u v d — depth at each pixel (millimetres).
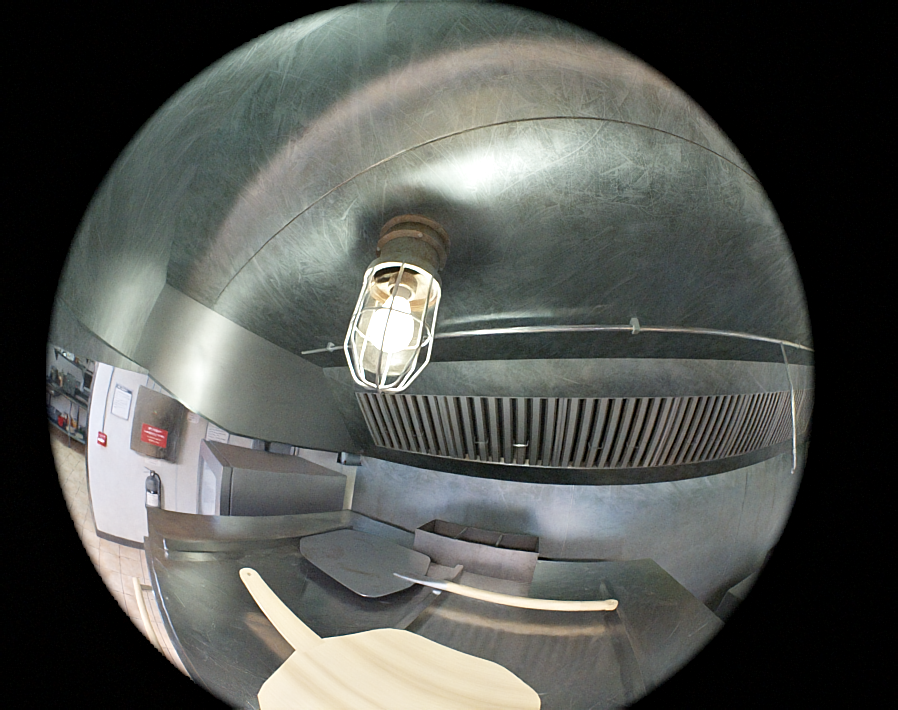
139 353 365
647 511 665
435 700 96
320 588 390
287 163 197
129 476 726
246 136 126
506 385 825
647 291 319
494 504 1029
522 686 111
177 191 131
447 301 521
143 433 937
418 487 1229
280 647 146
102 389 546
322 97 107
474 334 594
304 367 1112
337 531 729
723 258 136
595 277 344
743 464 353
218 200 222
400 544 806
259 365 877
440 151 197
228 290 522
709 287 213
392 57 65
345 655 168
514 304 487
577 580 480
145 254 157
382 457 1367
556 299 437
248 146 145
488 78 88
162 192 89
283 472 949
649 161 104
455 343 724
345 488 1439
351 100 121
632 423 697
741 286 139
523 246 329
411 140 184
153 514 257
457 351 780
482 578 573
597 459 831
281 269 445
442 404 988
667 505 614
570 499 877
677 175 91
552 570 587
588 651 153
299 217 305
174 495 1199
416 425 1114
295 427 1051
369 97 120
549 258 338
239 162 166
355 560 547
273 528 628
